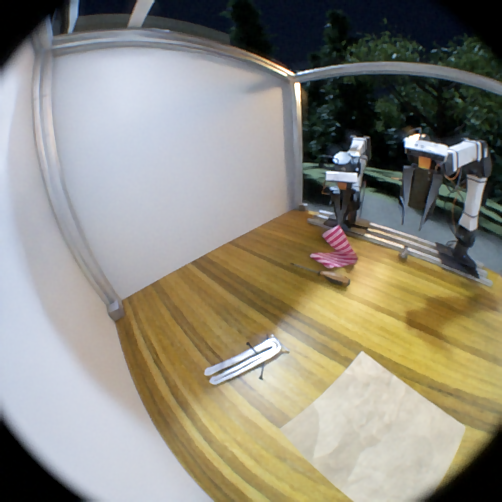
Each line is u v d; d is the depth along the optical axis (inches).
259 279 19.38
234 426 6.86
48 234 6.72
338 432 5.64
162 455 3.97
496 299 7.64
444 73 6.72
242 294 17.51
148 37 7.18
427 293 13.25
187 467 4.07
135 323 14.04
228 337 13.11
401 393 6.38
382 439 4.22
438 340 8.45
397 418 5.00
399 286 15.27
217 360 11.25
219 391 9.05
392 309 12.98
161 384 9.09
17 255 3.03
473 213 10.88
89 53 4.86
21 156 3.45
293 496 2.48
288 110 27.69
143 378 9.25
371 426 5.29
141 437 4.18
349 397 7.52
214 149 20.41
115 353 9.43
